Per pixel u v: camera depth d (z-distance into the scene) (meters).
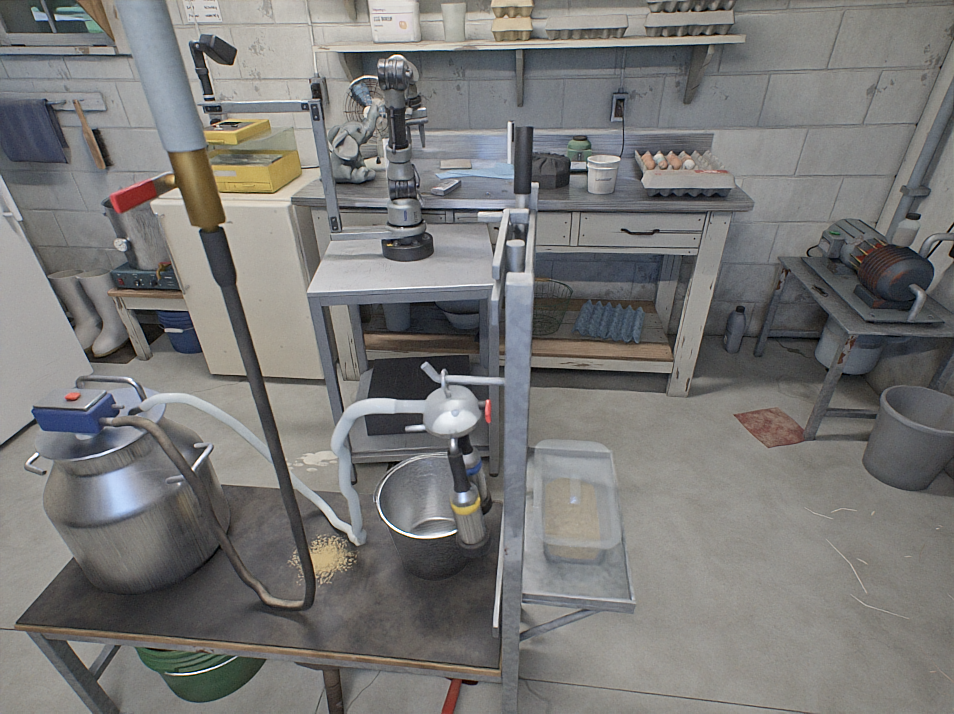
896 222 2.175
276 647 1.046
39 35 2.385
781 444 2.088
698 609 1.530
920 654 1.421
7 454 2.147
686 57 2.142
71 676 1.201
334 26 2.224
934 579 1.600
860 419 2.205
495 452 1.904
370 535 1.254
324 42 2.262
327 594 1.130
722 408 2.282
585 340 2.389
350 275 1.624
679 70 2.168
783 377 2.461
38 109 2.460
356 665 1.050
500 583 1.047
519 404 0.657
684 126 2.275
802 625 1.488
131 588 1.108
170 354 2.750
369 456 1.886
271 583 1.155
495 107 2.317
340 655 1.030
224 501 1.251
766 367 2.531
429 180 2.141
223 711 1.338
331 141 2.115
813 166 2.304
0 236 2.093
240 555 1.217
